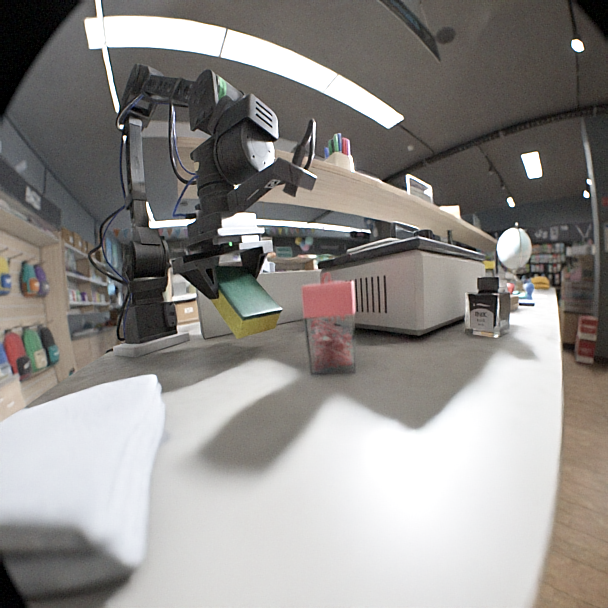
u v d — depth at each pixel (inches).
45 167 52.15
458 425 4.03
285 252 106.67
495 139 101.59
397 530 2.30
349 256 13.54
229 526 2.47
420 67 63.67
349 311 7.10
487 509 2.23
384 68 66.19
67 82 29.91
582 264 91.09
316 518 2.60
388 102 85.72
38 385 51.71
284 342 13.46
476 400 4.77
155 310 15.82
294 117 93.46
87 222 109.80
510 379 5.41
